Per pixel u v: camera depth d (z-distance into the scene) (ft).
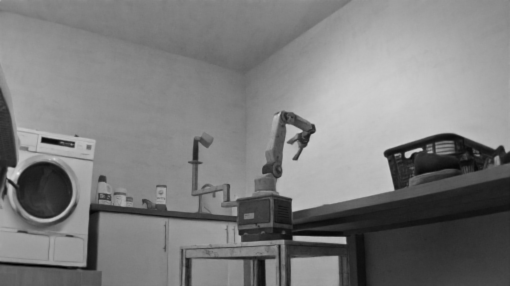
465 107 7.328
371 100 9.410
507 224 6.288
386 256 8.347
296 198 11.141
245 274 7.194
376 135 9.131
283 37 12.227
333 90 10.561
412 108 8.392
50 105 10.364
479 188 4.223
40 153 7.908
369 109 9.423
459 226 7.064
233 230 10.403
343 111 10.141
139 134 11.670
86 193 8.266
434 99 7.953
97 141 10.900
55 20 10.827
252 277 6.874
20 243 7.245
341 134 10.081
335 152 10.162
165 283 9.029
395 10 9.125
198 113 12.989
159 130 12.068
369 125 9.353
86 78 11.135
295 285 10.583
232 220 10.393
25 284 6.946
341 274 5.922
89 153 8.495
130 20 11.112
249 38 12.261
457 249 7.011
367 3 9.931
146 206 11.251
